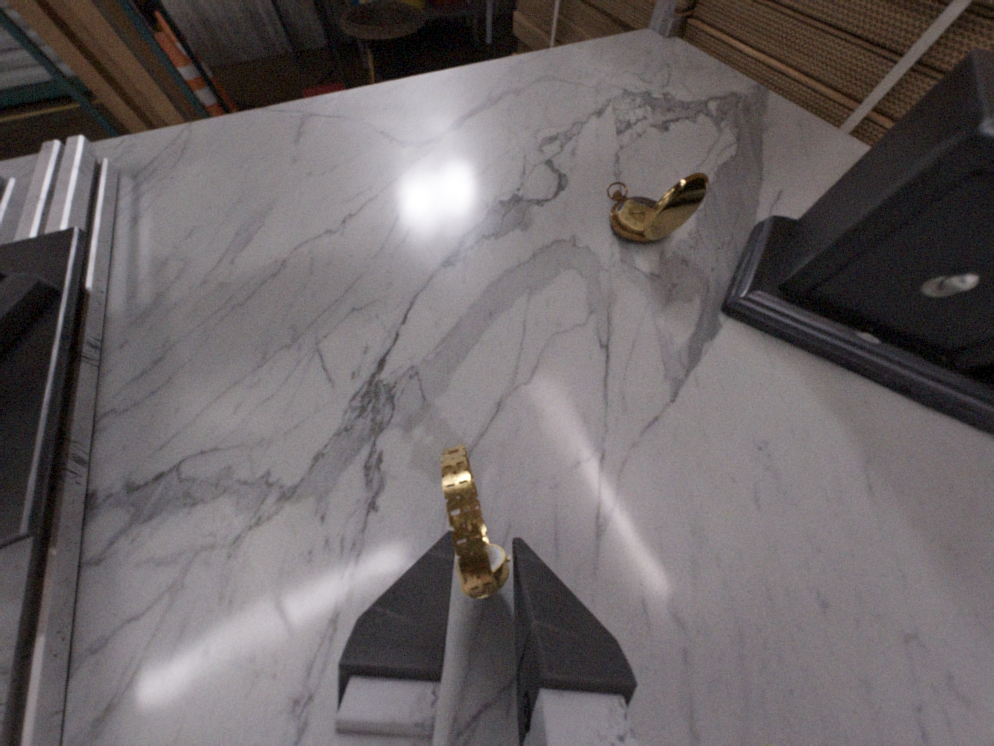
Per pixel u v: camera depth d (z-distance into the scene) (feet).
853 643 0.456
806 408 0.619
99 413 0.606
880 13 1.068
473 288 0.752
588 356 0.669
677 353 0.674
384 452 0.576
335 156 0.990
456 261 0.791
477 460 0.570
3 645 0.391
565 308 0.726
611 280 0.765
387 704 0.235
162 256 0.792
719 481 0.556
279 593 0.479
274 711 0.421
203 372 0.647
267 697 0.427
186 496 0.540
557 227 0.849
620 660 0.278
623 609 0.473
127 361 0.657
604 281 0.764
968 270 0.491
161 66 3.619
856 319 0.631
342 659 0.246
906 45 1.048
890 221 0.496
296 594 0.479
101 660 0.443
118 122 6.500
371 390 0.631
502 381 0.642
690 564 0.499
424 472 0.560
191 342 0.679
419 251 0.806
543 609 0.325
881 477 0.561
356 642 0.259
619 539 0.515
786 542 0.514
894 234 0.510
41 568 0.458
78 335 0.638
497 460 0.571
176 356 0.663
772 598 0.480
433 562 0.374
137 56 3.176
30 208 0.723
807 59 1.270
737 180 0.947
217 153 0.993
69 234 0.658
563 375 0.649
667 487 0.551
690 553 0.506
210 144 1.015
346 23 4.485
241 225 0.845
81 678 0.434
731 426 0.602
